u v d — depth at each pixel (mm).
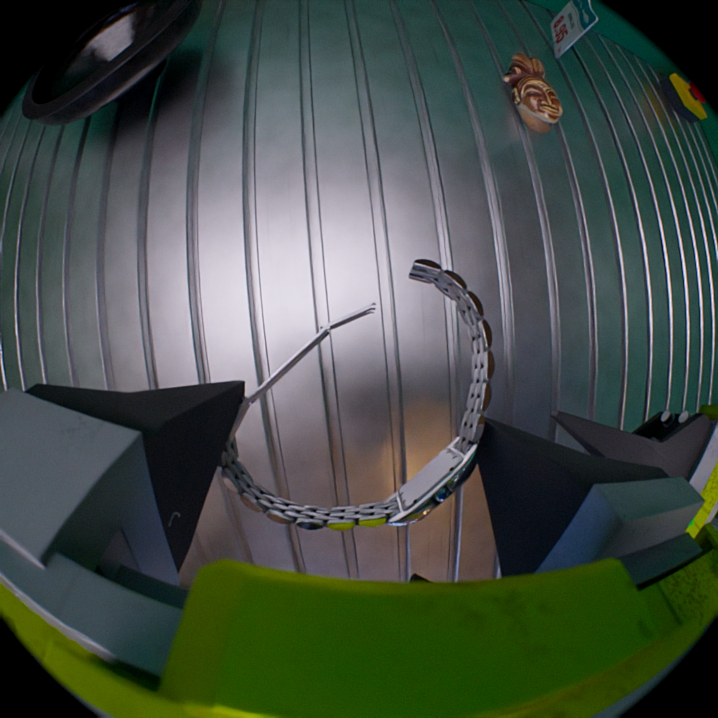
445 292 112
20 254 218
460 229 245
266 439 257
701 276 269
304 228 238
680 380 283
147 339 247
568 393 270
